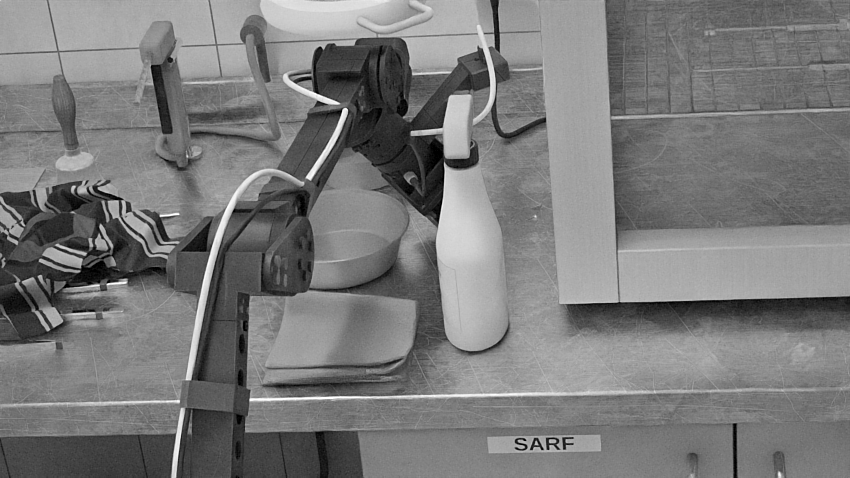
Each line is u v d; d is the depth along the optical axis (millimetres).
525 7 2207
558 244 1793
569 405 1734
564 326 1829
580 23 1675
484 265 1757
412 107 2264
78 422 1789
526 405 1738
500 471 1817
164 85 2106
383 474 1830
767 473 1793
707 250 1783
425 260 1964
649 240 1804
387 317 1841
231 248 1469
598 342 1799
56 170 2117
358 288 1925
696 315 1828
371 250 1988
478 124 2240
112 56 2282
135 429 1788
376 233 2018
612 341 1799
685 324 1815
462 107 1729
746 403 1718
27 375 1829
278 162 2194
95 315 1910
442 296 1798
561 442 1793
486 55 1883
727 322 1812
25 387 1810
